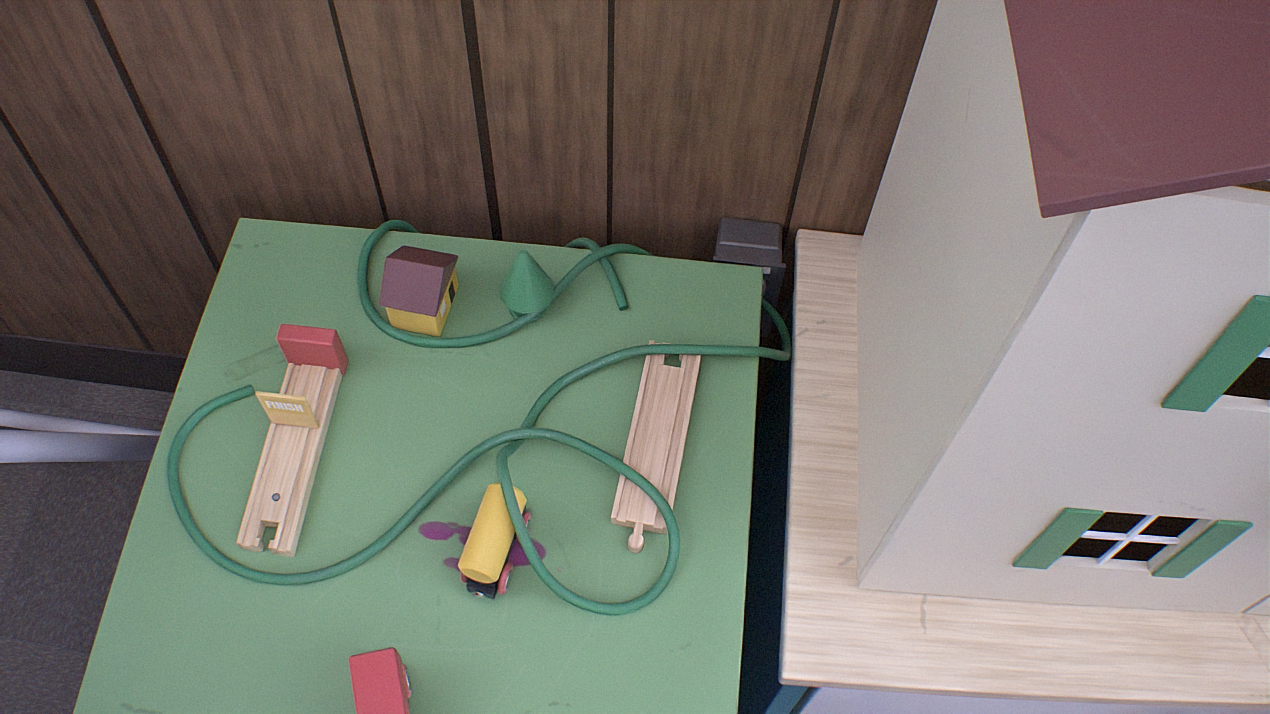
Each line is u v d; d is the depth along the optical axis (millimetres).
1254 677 685
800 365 812
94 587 1146
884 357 711
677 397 757
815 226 885
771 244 871
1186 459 511
